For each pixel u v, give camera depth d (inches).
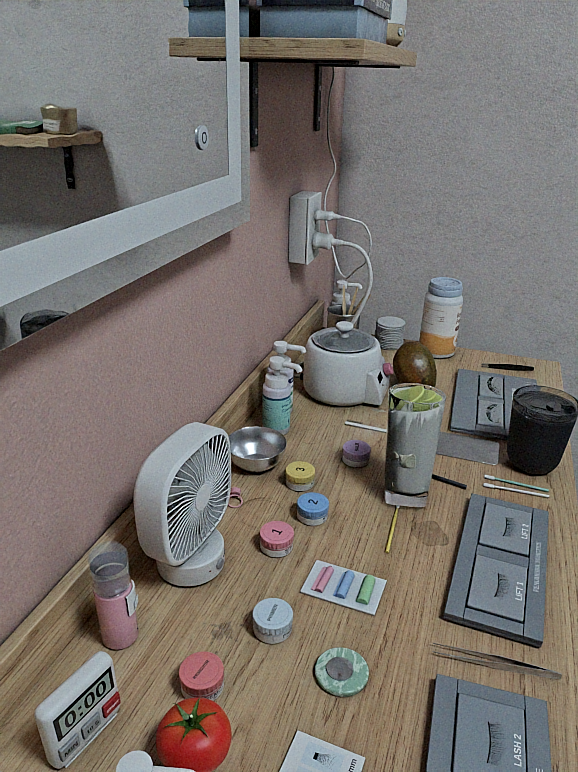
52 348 20.17
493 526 28.65
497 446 35.86
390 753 19.46
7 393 18.52
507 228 48.82
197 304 29.90
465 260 50.99
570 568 27.10
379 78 47.05
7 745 19.32
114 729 19.94
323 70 42.34
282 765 18.89
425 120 47.31
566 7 41.31
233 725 20.19
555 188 46.45
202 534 26.24
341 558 27.37
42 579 21.73
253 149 33.15
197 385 31.50
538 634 23.23
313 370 39.17
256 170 34.05
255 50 28.74
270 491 31.62
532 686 21.74
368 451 33.56
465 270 51.34
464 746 19.11
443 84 45.82
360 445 34.06
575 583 26.29
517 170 46.76
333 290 55.96
